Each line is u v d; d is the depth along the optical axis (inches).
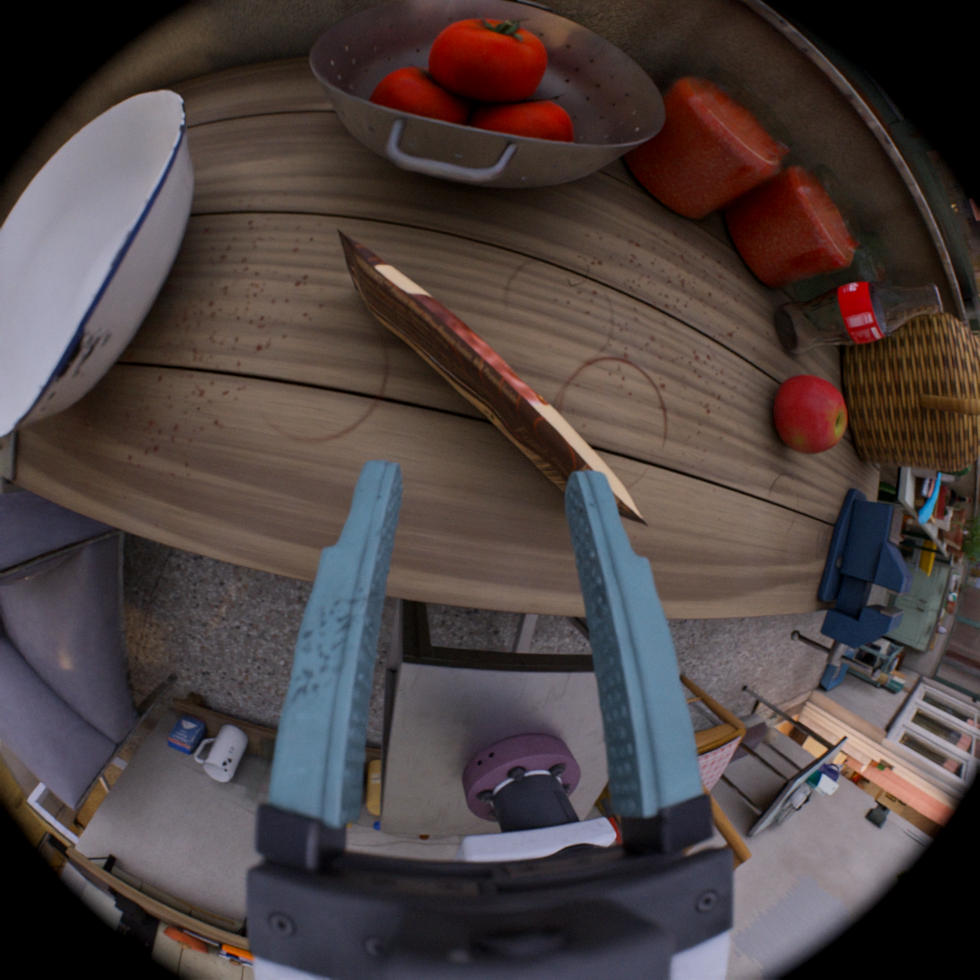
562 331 7.85
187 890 9.95
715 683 53.43
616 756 2.41
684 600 9.49
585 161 4.63
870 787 57.79
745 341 9.07
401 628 18.38
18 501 12.28
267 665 37.26
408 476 7.55
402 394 7.33
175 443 6.35
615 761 2.40
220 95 4.52
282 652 37.53
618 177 7.65
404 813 16.05
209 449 6.57
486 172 3.82
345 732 2.13
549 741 16.36
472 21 2.71
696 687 46.21
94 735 15.82
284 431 6.91
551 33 3.92
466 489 7.82
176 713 31.36
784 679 60.98
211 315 6.18
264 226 6.11
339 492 7.29
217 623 35.45
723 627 51.49
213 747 28.52
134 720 22.48
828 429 7.41
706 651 51.29
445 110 4.73
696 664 51.17
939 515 18.00
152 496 6.31
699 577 9.52
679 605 9.47
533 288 7.60
